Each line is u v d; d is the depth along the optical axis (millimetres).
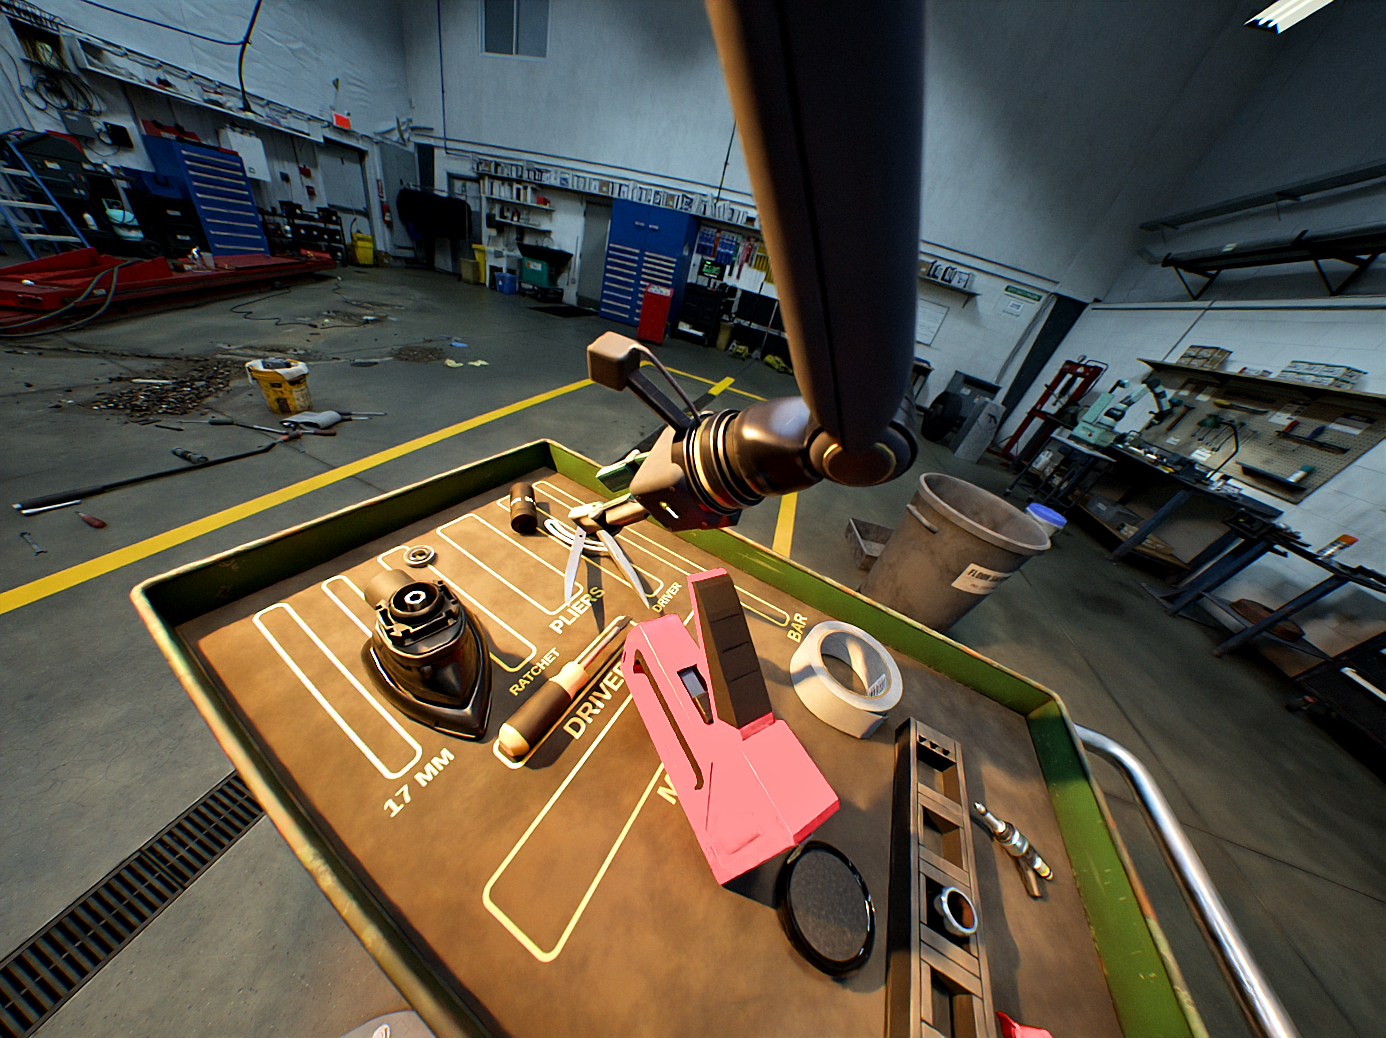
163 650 221
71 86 3590
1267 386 2853
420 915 191
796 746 204
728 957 207
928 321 6277
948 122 4944
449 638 266
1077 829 298
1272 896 1010
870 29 61
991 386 5960
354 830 213
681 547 542
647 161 6358
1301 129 3219
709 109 5721
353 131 6227
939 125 4992
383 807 226
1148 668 1907
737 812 203
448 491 481
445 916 194
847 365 123
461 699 270
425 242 8353
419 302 5203
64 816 616
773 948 214
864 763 331
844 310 108
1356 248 2426
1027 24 4232
